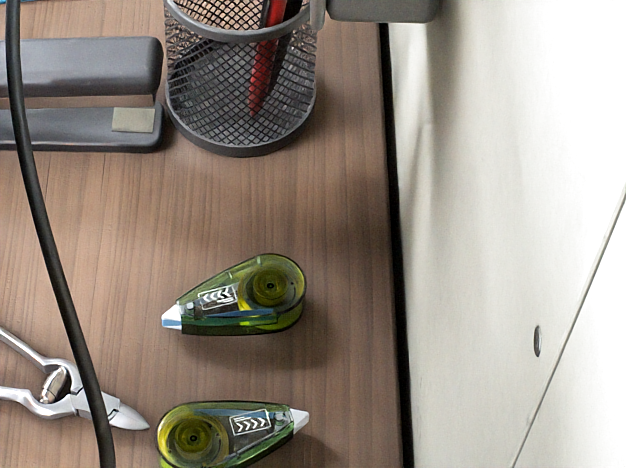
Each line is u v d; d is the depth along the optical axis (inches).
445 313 21.53
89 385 19.33
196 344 25.89
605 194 11.85
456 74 20.66
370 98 29.45
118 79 26.39
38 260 26.72
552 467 13.67
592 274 12.39
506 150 16.55
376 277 26.95
